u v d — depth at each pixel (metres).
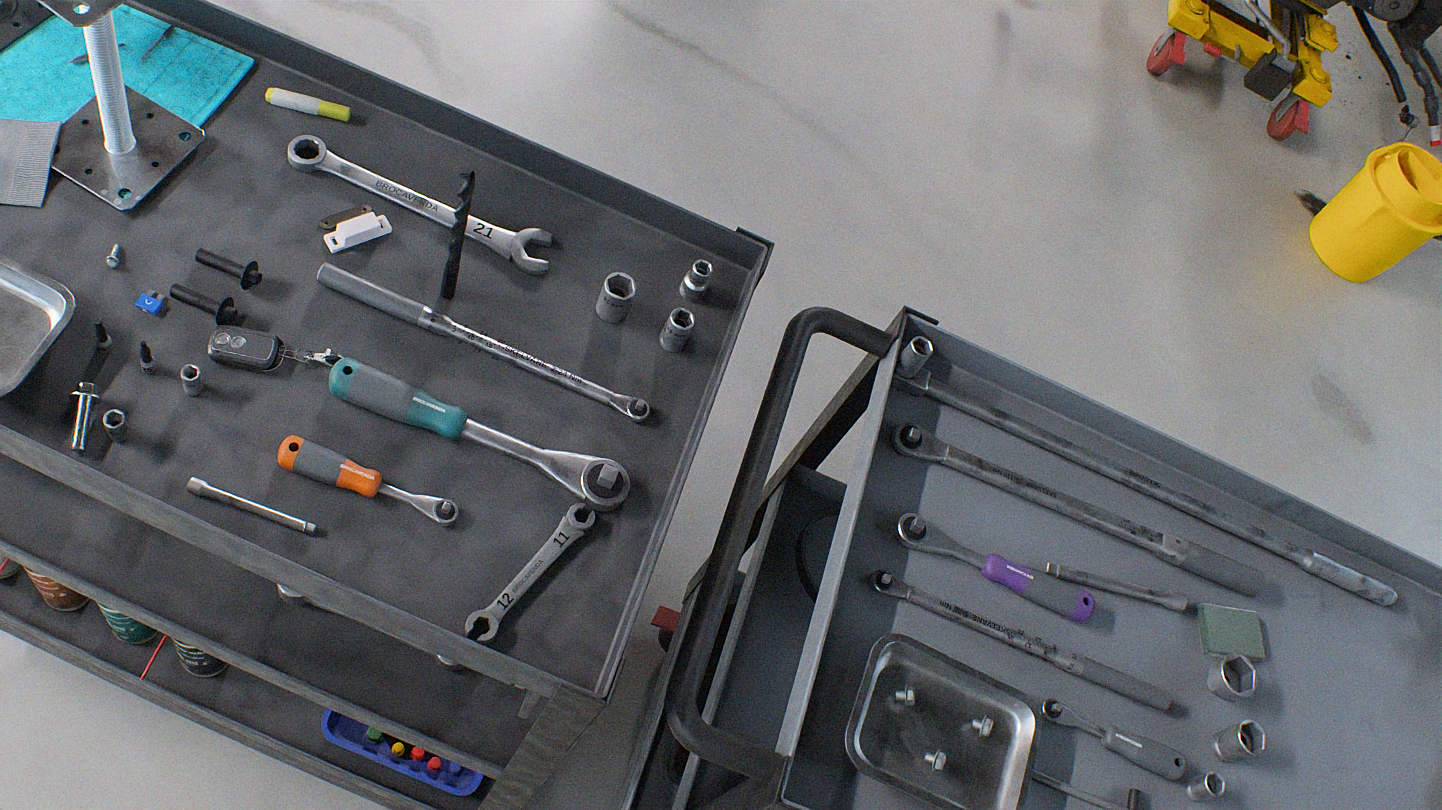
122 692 1.494
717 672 1.212
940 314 2.283
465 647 0.784
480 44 2.293
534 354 0.955
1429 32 2.750
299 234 0.947
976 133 2.601
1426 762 1.036
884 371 1.052
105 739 1.457
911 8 2.774
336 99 1.030
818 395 2.094
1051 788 0.912
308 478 0.843
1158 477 1.116
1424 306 2.824
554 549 0.865
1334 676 1.056
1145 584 1.044
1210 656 1.025
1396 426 2.546
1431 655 1.108
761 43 2.540
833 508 1.342
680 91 2.387
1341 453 2.440
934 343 1.092
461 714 1.100
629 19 2.456
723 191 2.279
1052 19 2.939
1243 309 2.580
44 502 1.076
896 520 1.000
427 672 1.111
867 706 0.892
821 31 2.624
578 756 1.642
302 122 1.006
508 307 0.971
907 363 1.041
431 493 0.867
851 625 0.936
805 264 2.244
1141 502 1.093
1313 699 1.035
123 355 0.846
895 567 0.976
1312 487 2.358
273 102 1.002
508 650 0.823
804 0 2.665
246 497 0.821
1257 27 3.068
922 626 0.954
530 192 1.040
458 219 0.869
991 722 0.898
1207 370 2.438
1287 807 0.966
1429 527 2.411
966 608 0.976
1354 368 2.602
